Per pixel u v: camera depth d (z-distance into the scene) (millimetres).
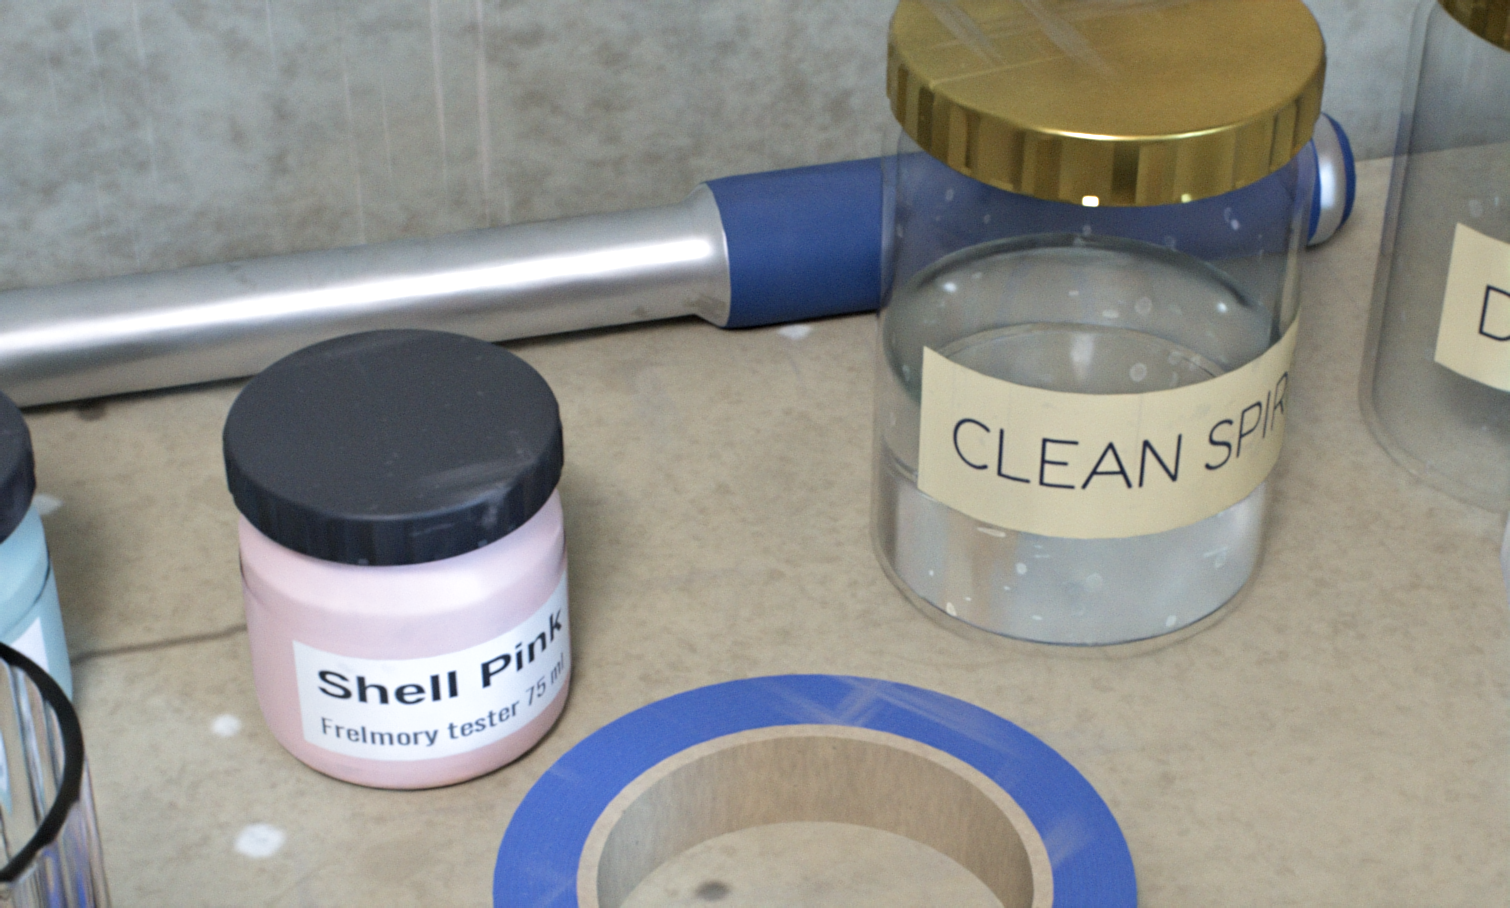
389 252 627
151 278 618
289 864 525
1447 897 522
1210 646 574
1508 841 533
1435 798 542
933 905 519
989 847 517
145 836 530
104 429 623
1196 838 533
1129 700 561
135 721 553
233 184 675
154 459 615
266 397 525
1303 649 573
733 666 567
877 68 700
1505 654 573
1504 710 561
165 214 675
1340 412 633
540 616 530
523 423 520
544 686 540
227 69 658
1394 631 578
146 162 666
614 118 690
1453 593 587
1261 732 555
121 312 612
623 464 616
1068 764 518
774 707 528
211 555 591
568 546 595
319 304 620
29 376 610
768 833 532
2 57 643
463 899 519
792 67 694
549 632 535
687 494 608
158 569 587
